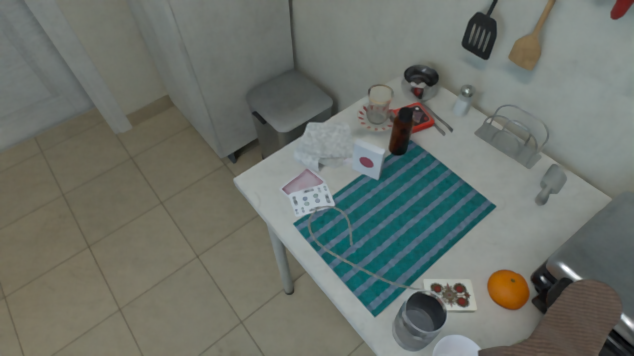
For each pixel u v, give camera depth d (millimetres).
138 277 1529
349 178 869
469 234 780
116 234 1643
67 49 1568
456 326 678
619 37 680
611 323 572
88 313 1452
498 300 671
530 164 873
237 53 1438
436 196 830
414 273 732
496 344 659
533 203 818
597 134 803
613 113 756
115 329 1415
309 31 1475
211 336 1391
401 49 1130
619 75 712
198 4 1216
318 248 767
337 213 813
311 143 895
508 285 668
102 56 1687
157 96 1996
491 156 894
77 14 1521
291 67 1675
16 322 1440
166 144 1930
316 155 866
